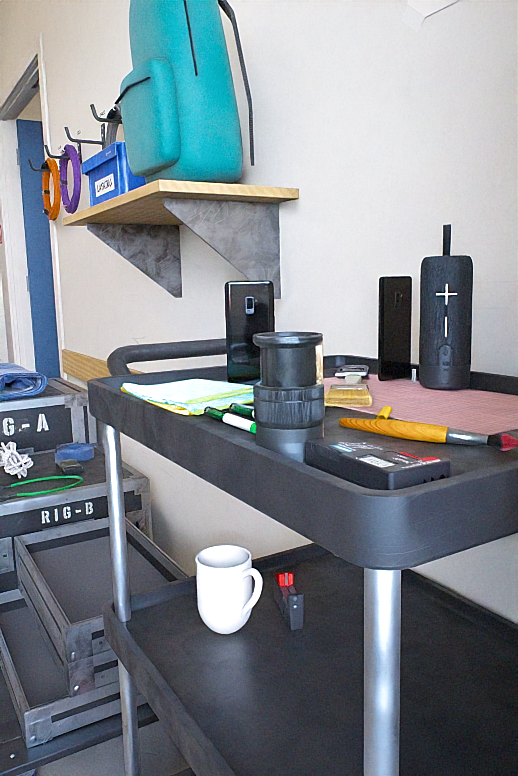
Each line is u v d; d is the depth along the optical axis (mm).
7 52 3504
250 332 959
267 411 532
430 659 855
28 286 4168
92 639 1260
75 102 2512
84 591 1480
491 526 441
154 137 1207
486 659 852
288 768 669
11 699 1366
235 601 906
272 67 1315
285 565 1150
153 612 997
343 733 719
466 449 581
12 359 4238
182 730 718
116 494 941
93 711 1277
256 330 959
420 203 1001
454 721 734
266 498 500
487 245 900
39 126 4042
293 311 1338
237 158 1243
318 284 1253
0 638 1487
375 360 1082
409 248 1031
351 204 1144
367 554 405
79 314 2766
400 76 1010
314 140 1218
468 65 897
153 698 797
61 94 2671
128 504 1961
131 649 859
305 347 528
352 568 1133
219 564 976
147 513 1992
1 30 3585
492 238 892
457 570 1011
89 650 1256
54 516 1847
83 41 2353
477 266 919
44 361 4230
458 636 909
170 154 1204
